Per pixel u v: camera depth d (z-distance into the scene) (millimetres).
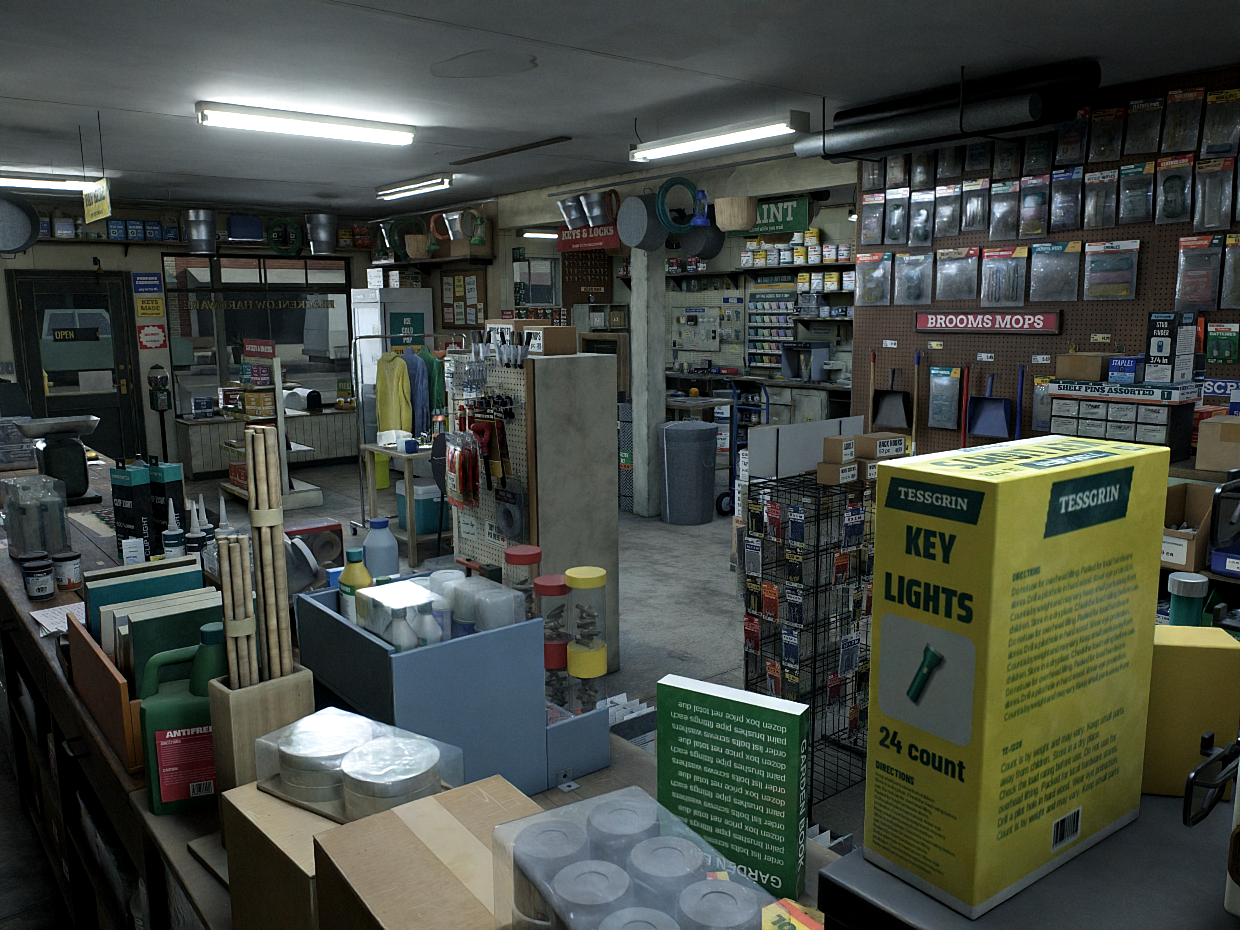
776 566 3394
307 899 1040
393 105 5114
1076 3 3482
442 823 1016
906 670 599
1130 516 627
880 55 4185
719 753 1328
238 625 1347
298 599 1677
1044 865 620
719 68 4386
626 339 9413
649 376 7855
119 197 8350
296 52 4038
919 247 5759
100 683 1797
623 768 1682
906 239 5822
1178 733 713
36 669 2605
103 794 1963
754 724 1291
